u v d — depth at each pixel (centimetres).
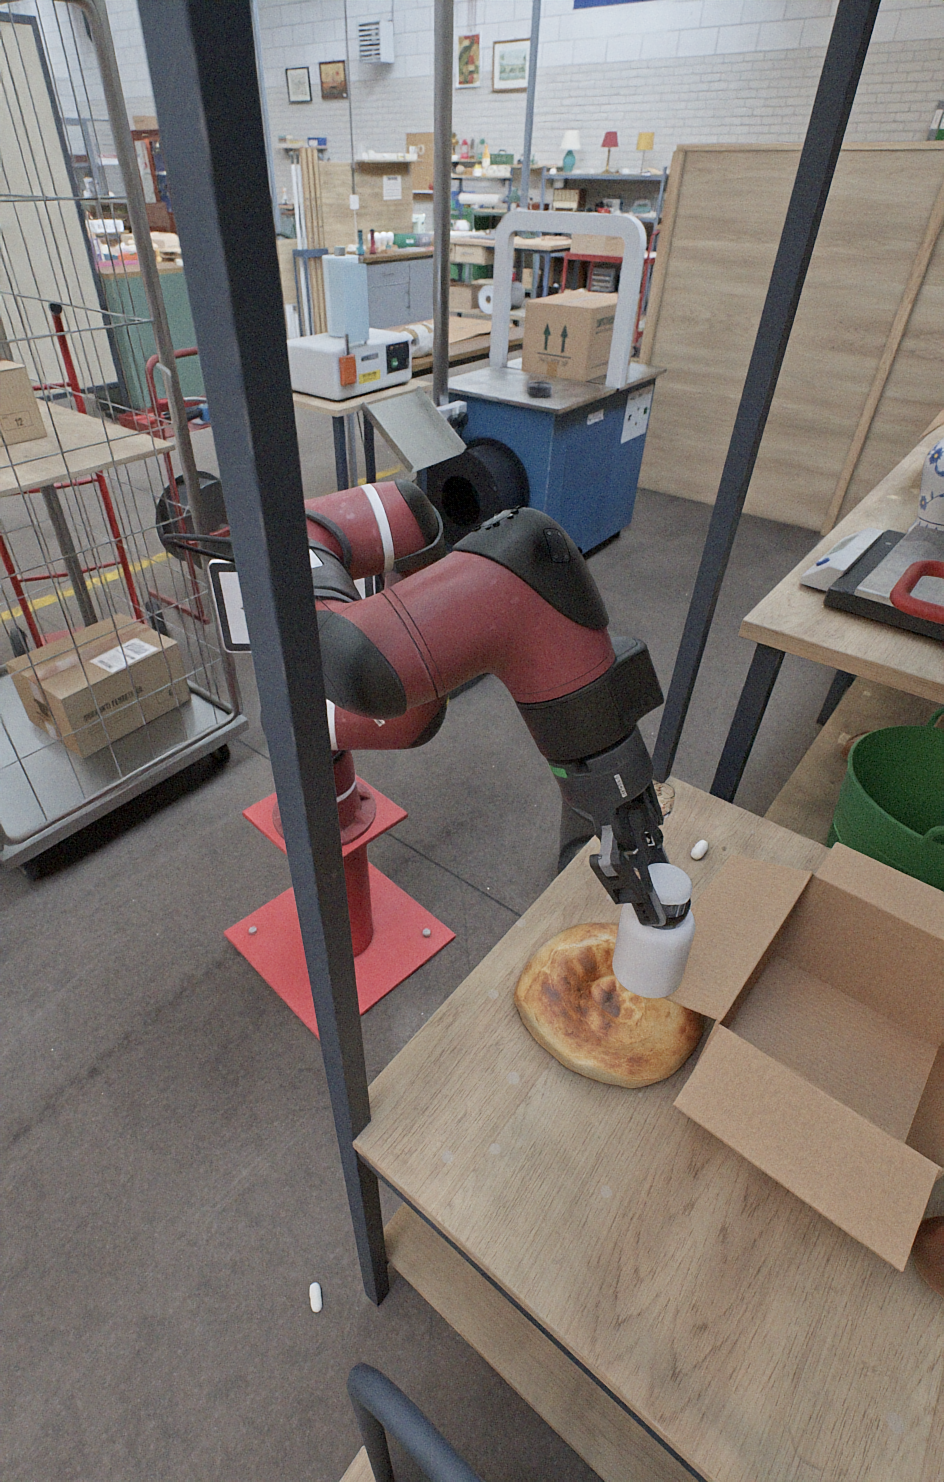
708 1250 71.6
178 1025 155.6
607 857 54.6
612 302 290.8
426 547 86.4
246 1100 143.2
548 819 205.0
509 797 212.1
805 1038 88.1
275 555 37.7
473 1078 85.0
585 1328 66.8
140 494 404.4
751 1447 60.6
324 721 46.3
